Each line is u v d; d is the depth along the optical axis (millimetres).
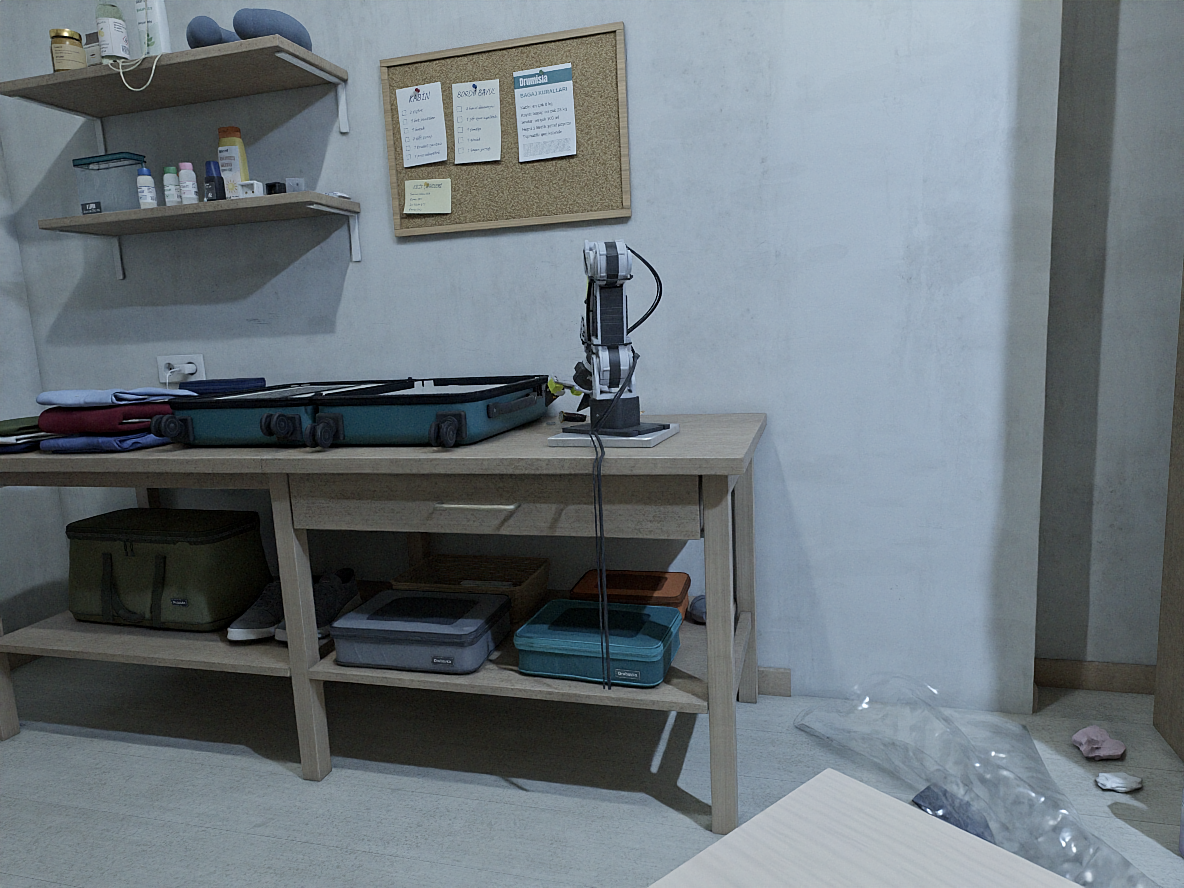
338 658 1658
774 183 1794
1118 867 1327
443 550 2188
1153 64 1704
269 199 1909
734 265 1847
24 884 1421
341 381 2155
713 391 1909
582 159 1893
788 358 1848
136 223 2094
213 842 1510
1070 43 1739
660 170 1858
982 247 1699
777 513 1915
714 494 1354
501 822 1525
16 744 1930
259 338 2239
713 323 1883
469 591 1919
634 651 1474
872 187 1739
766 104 1771
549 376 2019
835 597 1910
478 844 1463
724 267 1854
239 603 1935
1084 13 1723
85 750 1883
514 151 1935
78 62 1988
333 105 2060
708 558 1376
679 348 1915
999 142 1659
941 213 1710
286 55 1818
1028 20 1610
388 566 2246
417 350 2109
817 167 1763
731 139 1804
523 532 1463
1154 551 1856
